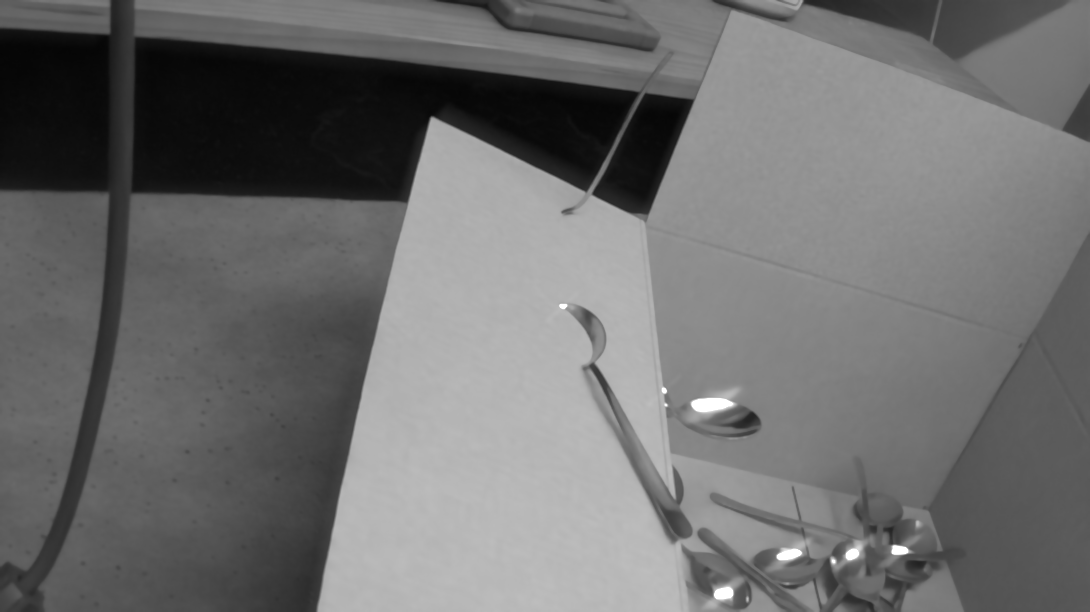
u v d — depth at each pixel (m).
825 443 0.961
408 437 0.514
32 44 1.018
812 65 0.787
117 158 0.215
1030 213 0.866
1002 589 0.867
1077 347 0.858
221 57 1.170
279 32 0.773
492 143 1.284
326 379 0.844
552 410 0.594
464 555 0.476
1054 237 0.879
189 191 0.951
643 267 0.778
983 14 1.732
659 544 0.557
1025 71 1.683
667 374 0.908
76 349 0.738
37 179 0.860
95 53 1.059
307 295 0.914
